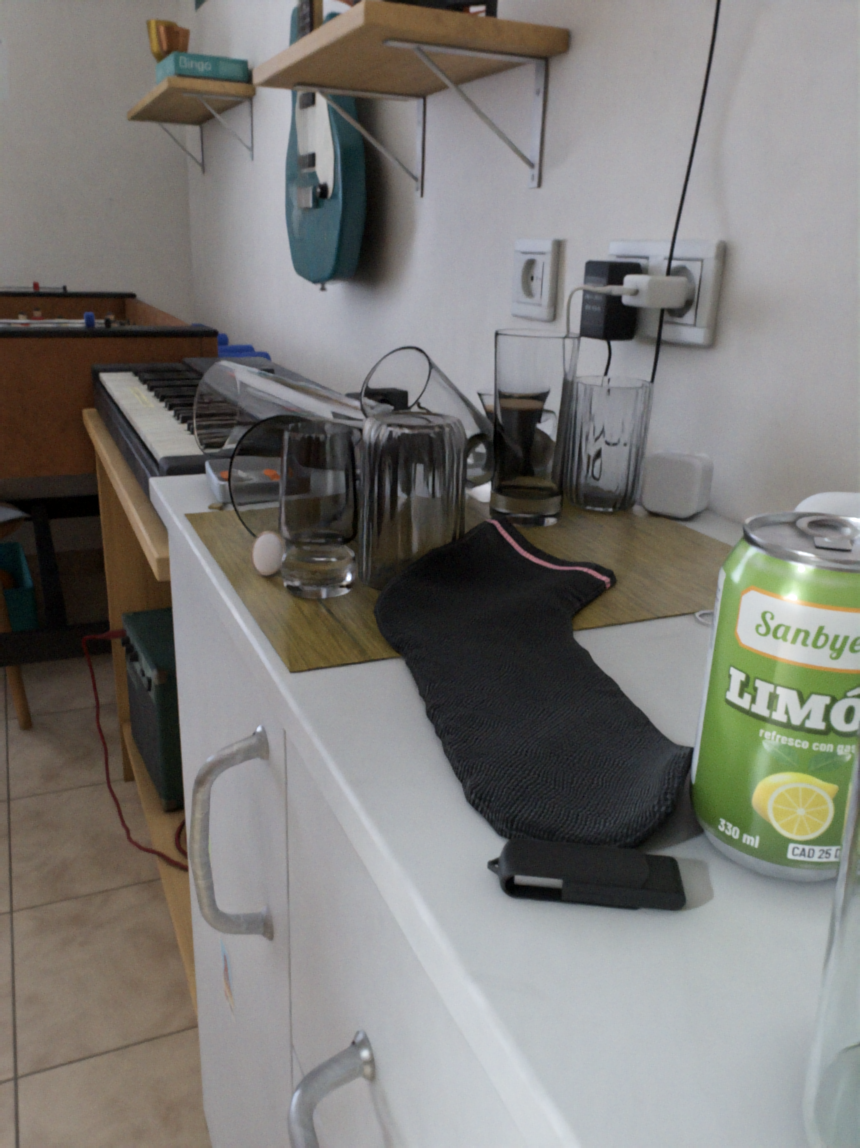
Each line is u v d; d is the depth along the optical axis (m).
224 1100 0.880
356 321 1.528
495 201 1.066
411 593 0.523
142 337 1.620
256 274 2.089
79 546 2.894
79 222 2.614
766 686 0.294
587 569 0.585
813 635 0.282
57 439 1.616
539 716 0.405
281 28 1.733
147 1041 1.235
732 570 0.304
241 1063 0.758
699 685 0.459
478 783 0.354
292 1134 0.373
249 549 0.633
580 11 0.881
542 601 0.524
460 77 1.060
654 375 0.788
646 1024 0.256
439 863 0.320
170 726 1.448
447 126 1.157
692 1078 0.240
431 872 0.315
